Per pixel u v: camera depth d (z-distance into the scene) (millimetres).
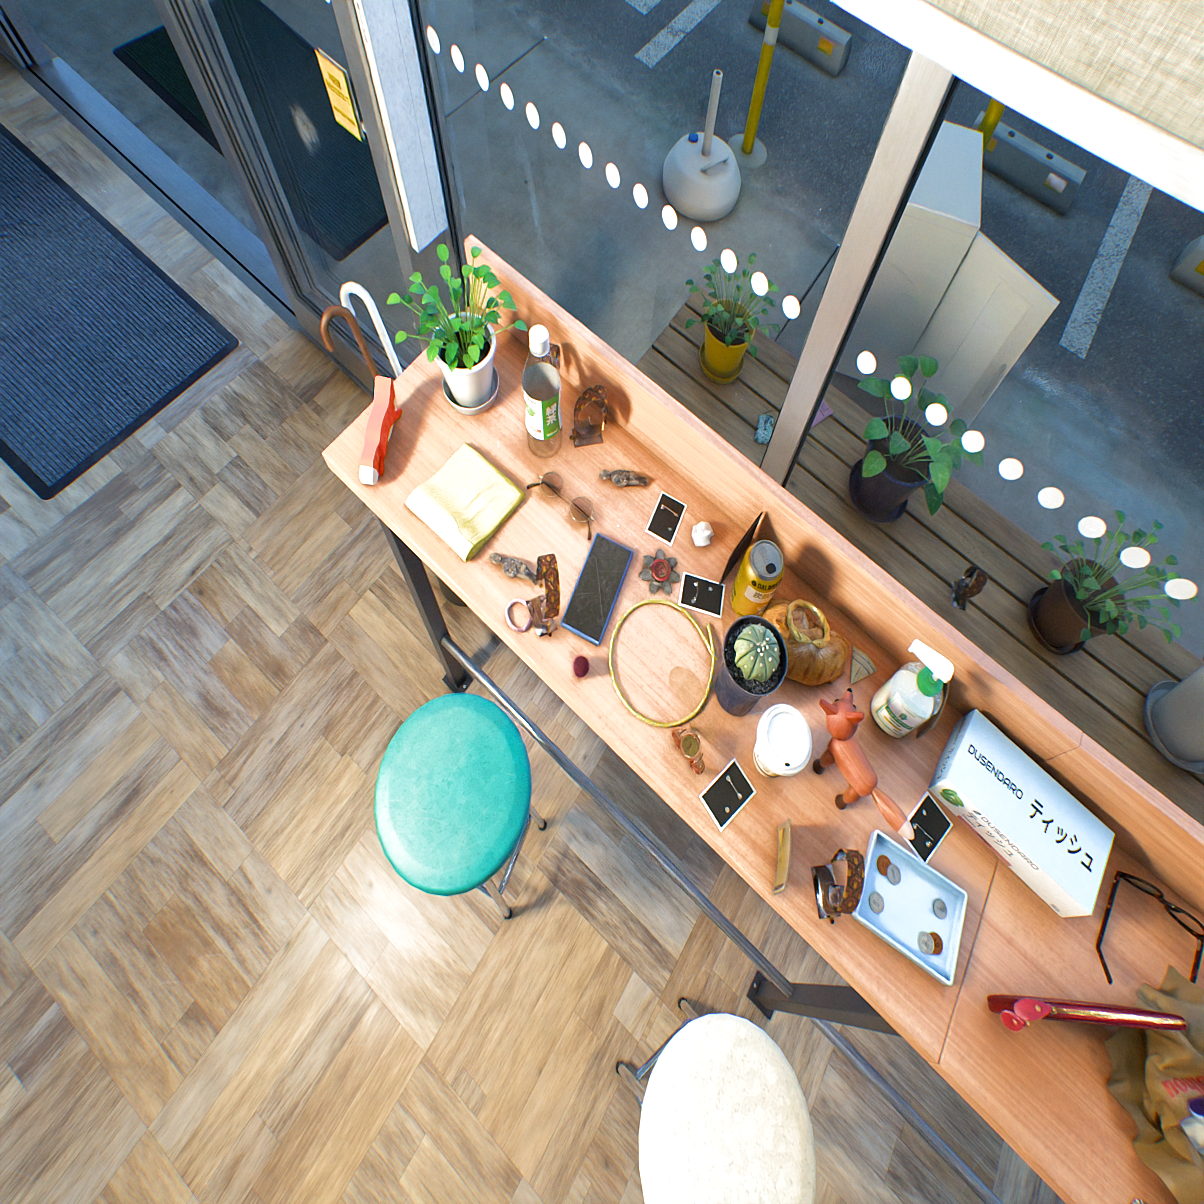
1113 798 861
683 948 1634
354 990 1527
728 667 836
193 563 1894
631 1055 1534
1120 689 1334
